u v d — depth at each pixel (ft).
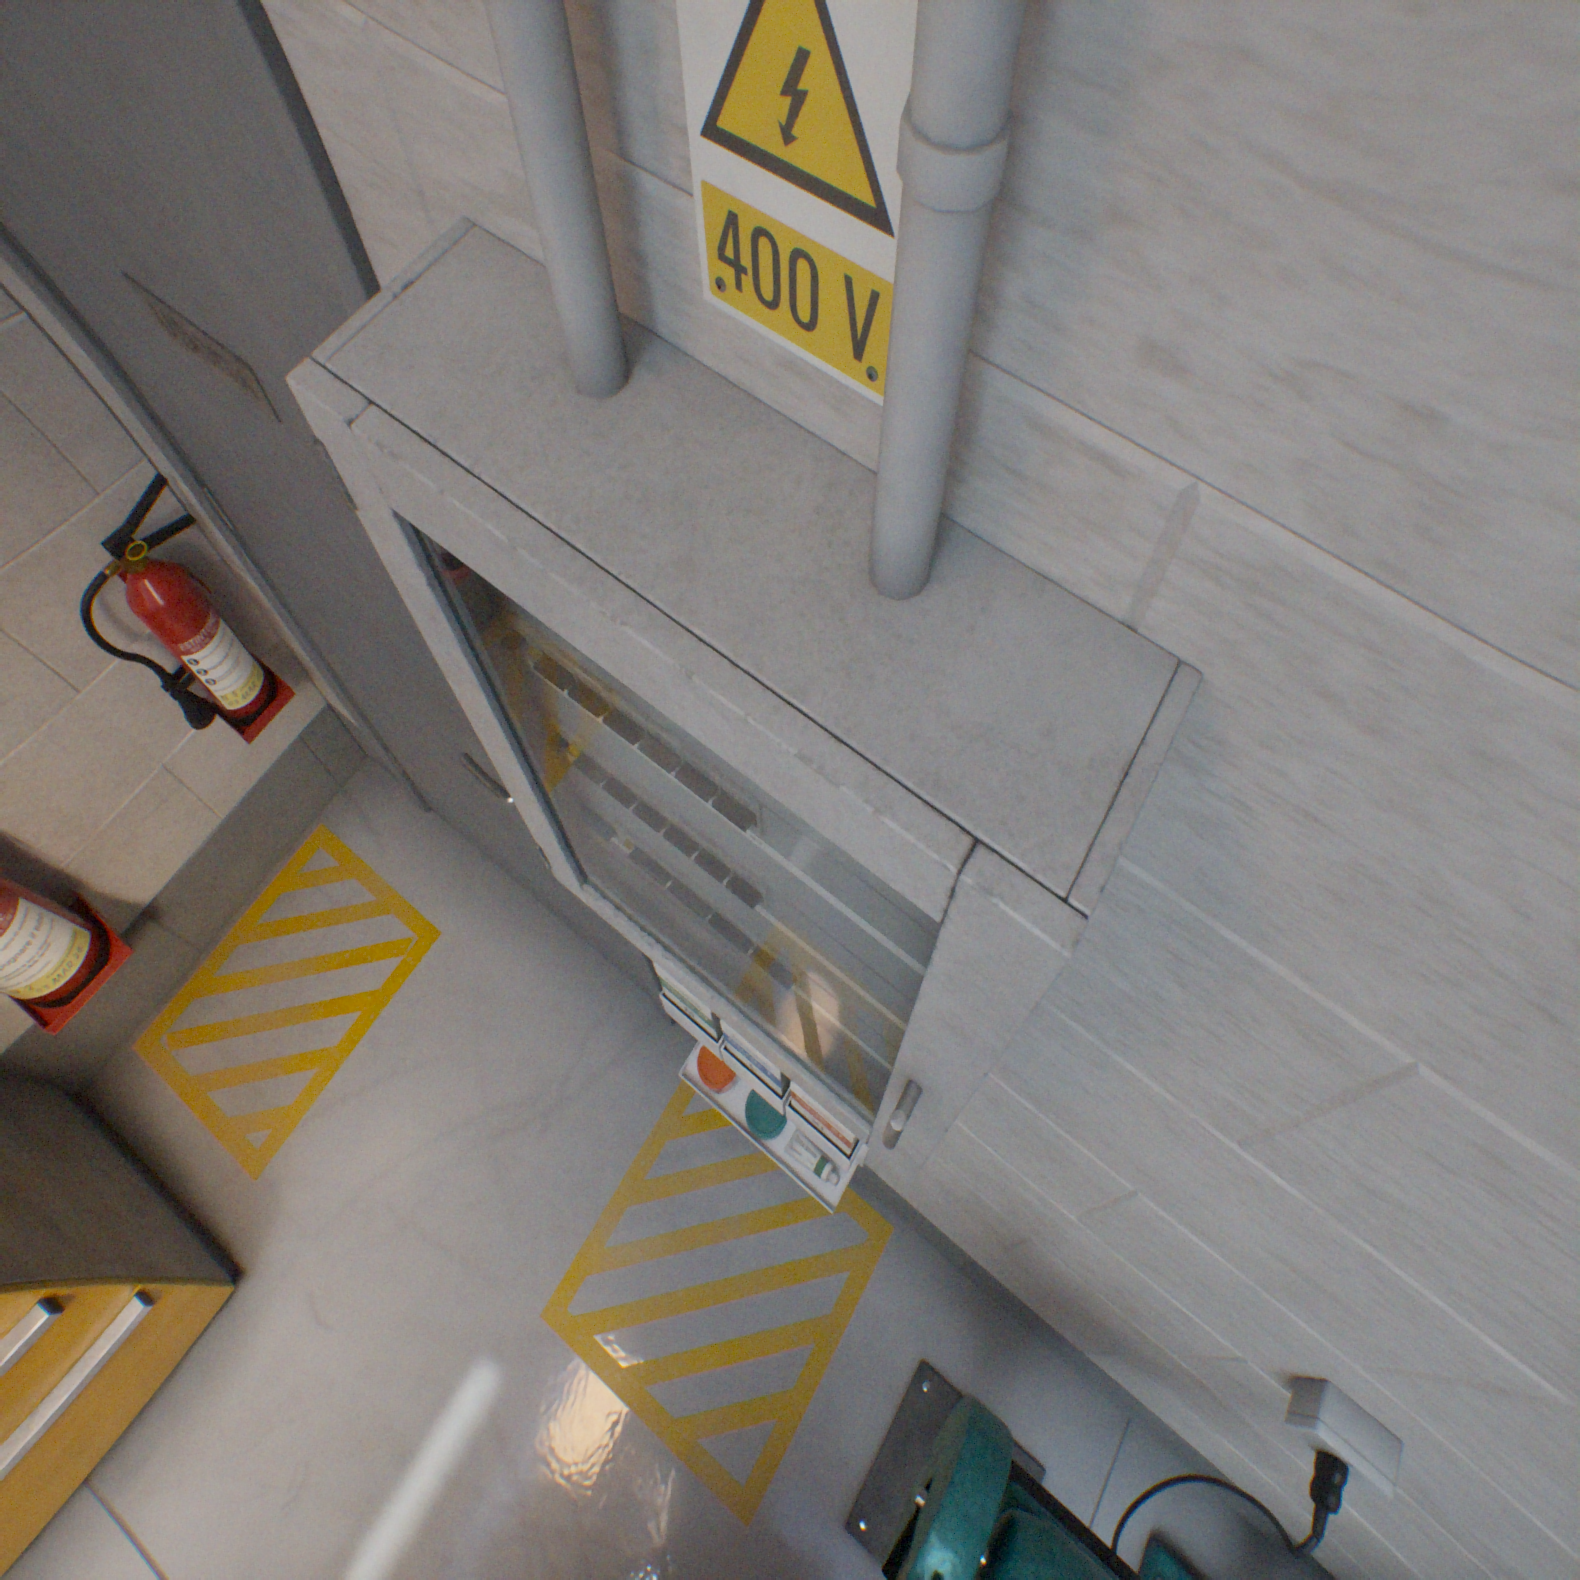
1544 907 1.287
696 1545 6.108
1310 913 1.613
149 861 6.866
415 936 7.803
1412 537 1.056
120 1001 7.202
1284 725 1.366
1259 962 1.811
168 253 3.027
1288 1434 4.030
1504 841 1.254
